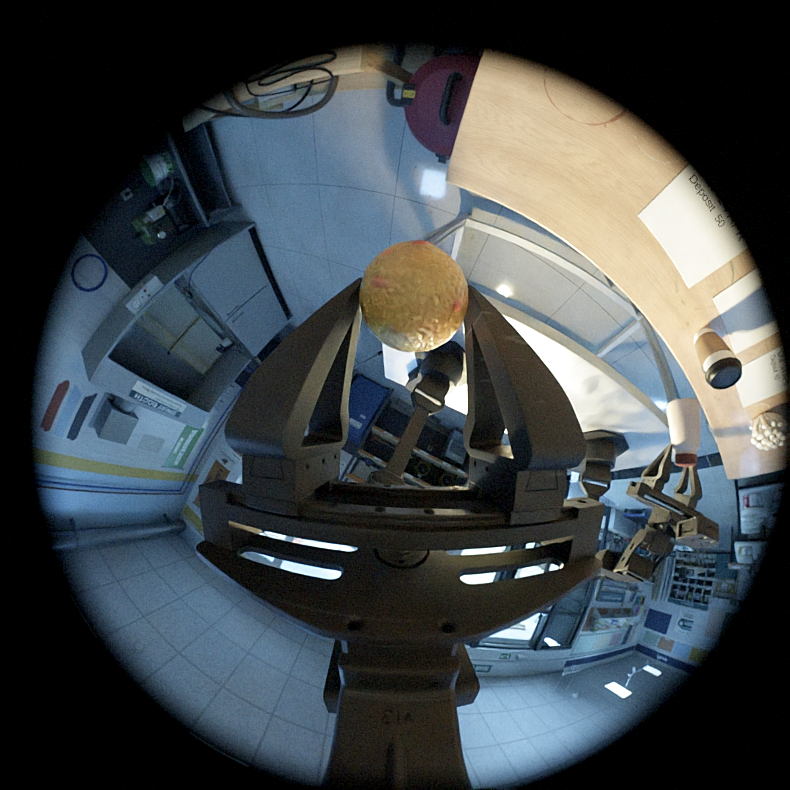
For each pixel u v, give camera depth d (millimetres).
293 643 1608
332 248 1163
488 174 152
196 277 879
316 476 58
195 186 557
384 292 53
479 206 640
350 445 3032
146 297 597
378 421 3199
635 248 127
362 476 2913
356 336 78
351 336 72
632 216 97
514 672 2017
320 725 627
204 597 1371
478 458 74
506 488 51
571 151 77
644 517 2083
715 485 795
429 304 54
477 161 140
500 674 1996
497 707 1225
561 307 883
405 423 3321
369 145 478
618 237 132
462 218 630
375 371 2652
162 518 1648
